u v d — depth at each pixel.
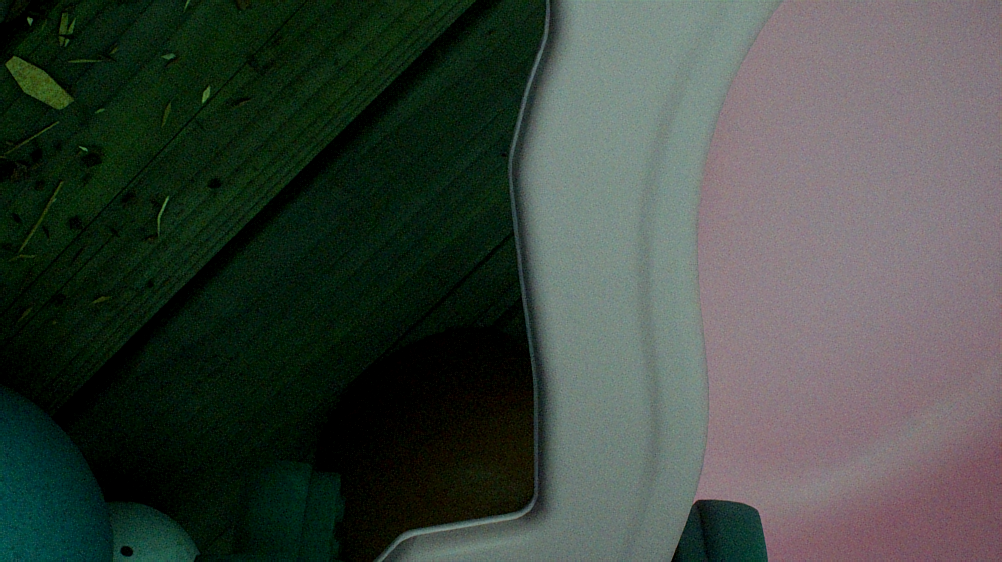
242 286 0.552
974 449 0.318
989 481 0.315
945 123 0.296
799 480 0.318
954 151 0.298
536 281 0.229
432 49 0.538
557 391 0.236
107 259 0.521
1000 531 0.310
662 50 0.219
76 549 0.497
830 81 0.288
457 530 0.244
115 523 0.555
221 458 0.592
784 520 0.317
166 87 0.495
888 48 0.288
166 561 0.554
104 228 0.514
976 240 0.306
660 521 0.247
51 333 0.528
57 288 0.519
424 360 0.595
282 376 0.583
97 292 0.527
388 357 0.600
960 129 0.297
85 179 0.501
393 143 0.546
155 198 0.516
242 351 0.568
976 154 0.299
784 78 0.286
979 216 0.305
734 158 0.290
